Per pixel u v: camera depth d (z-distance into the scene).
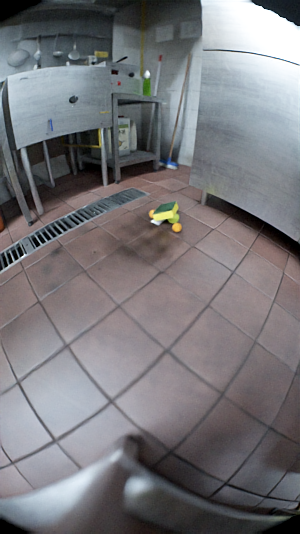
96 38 0.501
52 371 0.389
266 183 0.567
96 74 0.508
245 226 0.863
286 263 0.687
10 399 0.306
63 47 0.452
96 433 0.290
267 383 0.358
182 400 0.356
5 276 0.601
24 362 0.392
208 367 0.412
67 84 0.471
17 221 0.886
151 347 0.454
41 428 0.273
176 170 1.447
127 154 1.221
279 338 0.449
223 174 0.693
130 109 1.369
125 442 0.227
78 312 0.518
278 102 0.304
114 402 0.352
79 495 0.051
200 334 0.478
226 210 0.968
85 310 0.524
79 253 0.691
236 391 0.358
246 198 0.678
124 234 0.775
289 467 0.137
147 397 0.363
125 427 0.307
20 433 0.244
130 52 0.793
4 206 1.061
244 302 0.547
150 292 0.575
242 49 0.196
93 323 0.496
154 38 0.632
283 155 0.440
